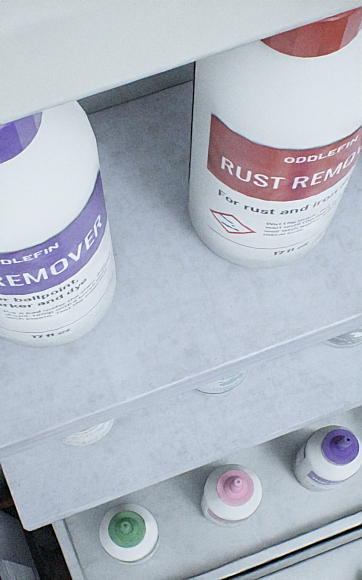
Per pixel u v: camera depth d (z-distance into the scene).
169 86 0.511
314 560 1.086
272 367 0.794
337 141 0.354
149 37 0.176
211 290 0.477
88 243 0.373
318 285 0.478
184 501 1.060
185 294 0.476
